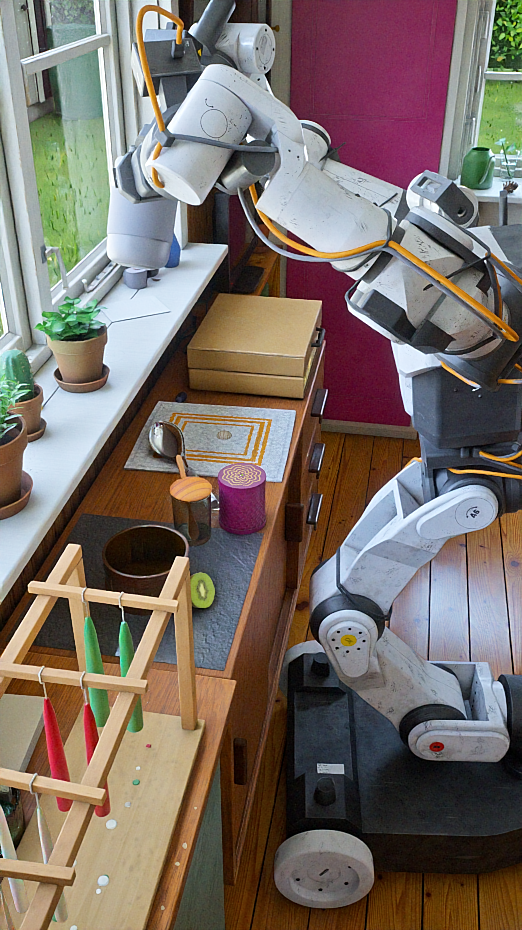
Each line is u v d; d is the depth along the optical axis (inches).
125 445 74.55
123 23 78.17
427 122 107.67
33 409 55.69
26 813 41.29
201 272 84.22
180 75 36.29
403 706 70.49
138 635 54.83
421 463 61.62
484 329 38.63
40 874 26.23
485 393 52.27
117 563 59.45
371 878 67.49
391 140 109.53
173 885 38.27
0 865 26.47
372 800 70.88
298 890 69.20
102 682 32.83
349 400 130.01
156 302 77.39
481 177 124.23
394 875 72.52
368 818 69.46
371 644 64.76
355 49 104.77
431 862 70.21
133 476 70.44
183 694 43.61
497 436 54.93
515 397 52.47
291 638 96.23
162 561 60.72
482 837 68.31
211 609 56.92
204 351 80.34
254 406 80.59
